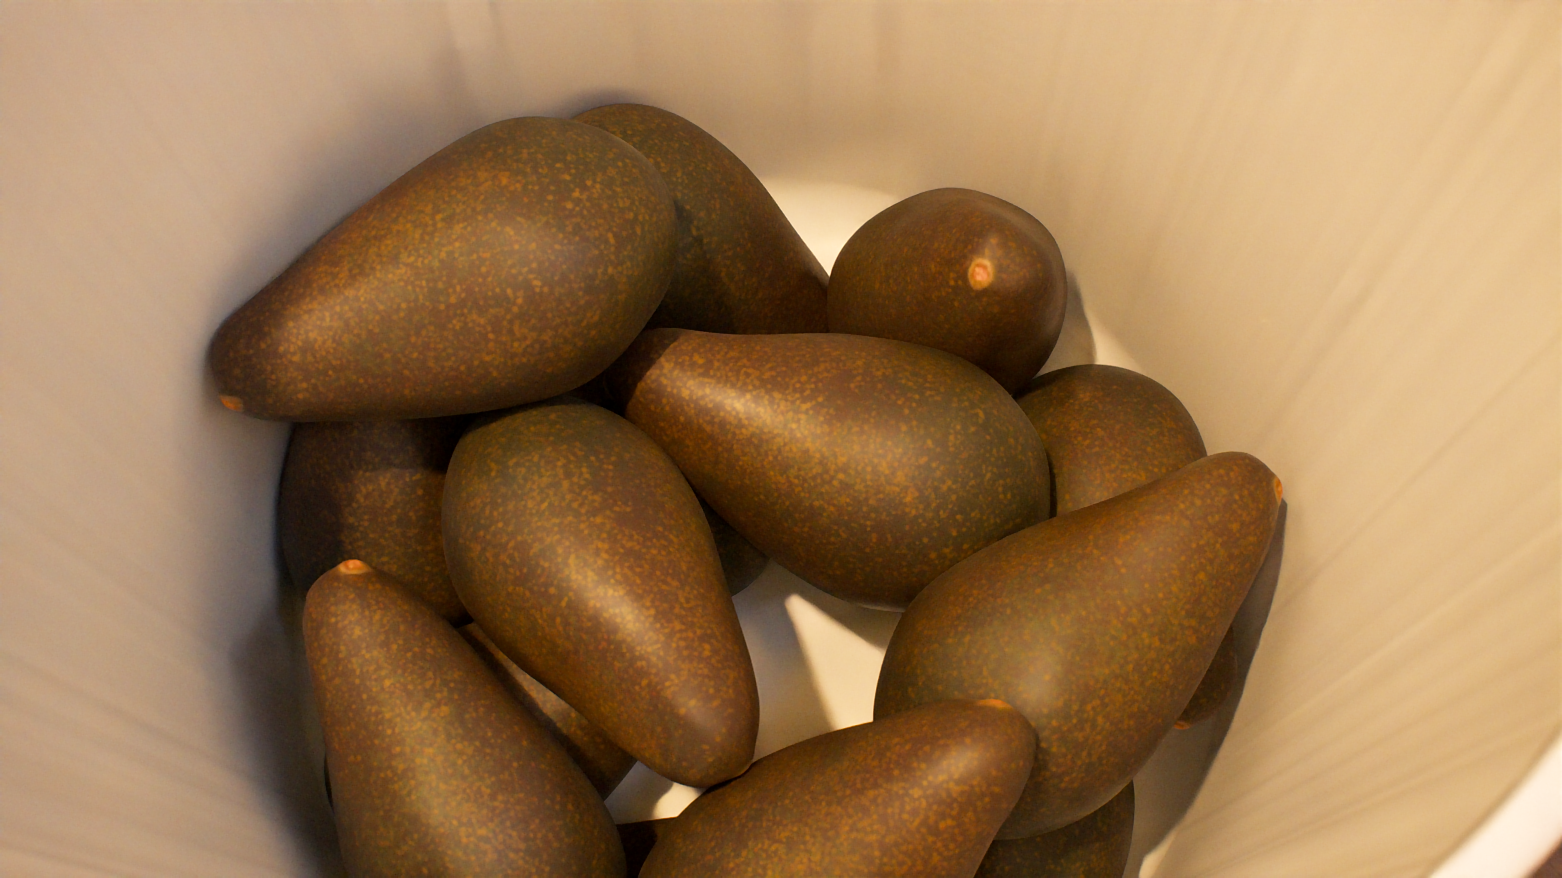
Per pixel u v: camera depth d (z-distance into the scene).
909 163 0.593
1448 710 0.310
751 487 0.510
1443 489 0.375
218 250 0.478
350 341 0.471
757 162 0.610
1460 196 0.366
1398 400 0.412
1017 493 0.510
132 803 0.377
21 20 0.366
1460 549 0.353
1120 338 0.599
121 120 0.413
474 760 0.465
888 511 0.501
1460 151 0.363
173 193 0.446
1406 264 0.400
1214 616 0.476
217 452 0.509
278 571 0.565
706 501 0.526
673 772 0.466
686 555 0.481
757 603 0.595
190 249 0.464
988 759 0.437
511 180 0.475
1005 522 0.509
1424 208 0.385
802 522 0.508
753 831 0.453
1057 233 0.582
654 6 0.522
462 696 0.471
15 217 0.383
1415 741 0.320
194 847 0.399
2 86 0.367
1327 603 0.456
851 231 0.627
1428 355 0.392
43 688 0.363
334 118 0.492
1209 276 0.517
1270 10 0.416
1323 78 0.411
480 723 0.469
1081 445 0.539
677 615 0.469
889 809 0.439
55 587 0.394
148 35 0.408
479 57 0.515
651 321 0.540
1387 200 0.402
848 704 0.586
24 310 0.392
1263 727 0.490
